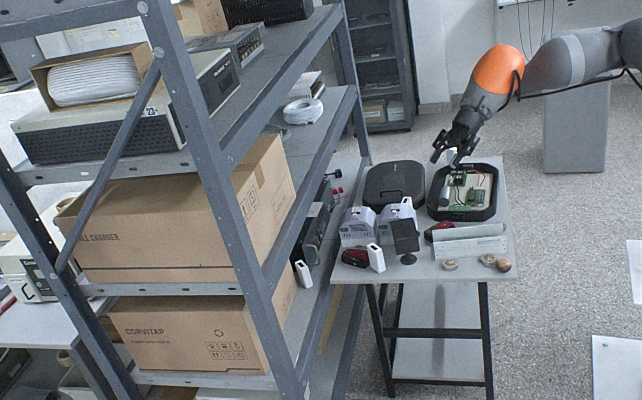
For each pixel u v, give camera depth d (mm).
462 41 4352
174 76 1021
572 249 2743
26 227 1353
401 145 4179
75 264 1693
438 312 2372
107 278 1482
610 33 1452
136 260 1412
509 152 3727
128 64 1174
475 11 4206
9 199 1311
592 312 2366
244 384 1596
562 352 2220
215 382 1623
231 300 1497
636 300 1632
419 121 4492
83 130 1227
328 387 1960
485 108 1428
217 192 1153
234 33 1722
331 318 2222
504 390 2126
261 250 1407
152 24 973
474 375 2049
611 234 2777
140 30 4856
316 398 1930
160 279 1430
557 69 1412
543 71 1448
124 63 1173
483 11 4193
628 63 1435
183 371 1654
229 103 1428
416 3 4130
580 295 2466
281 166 1569
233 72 1470
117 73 1170
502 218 1890
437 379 2085
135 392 1740
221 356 1573
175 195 1357
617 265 2578
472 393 2145
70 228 1407
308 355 1624
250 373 1590
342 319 2248
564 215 2995
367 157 2660
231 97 1470
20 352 2494
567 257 2700
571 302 2441
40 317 1750
